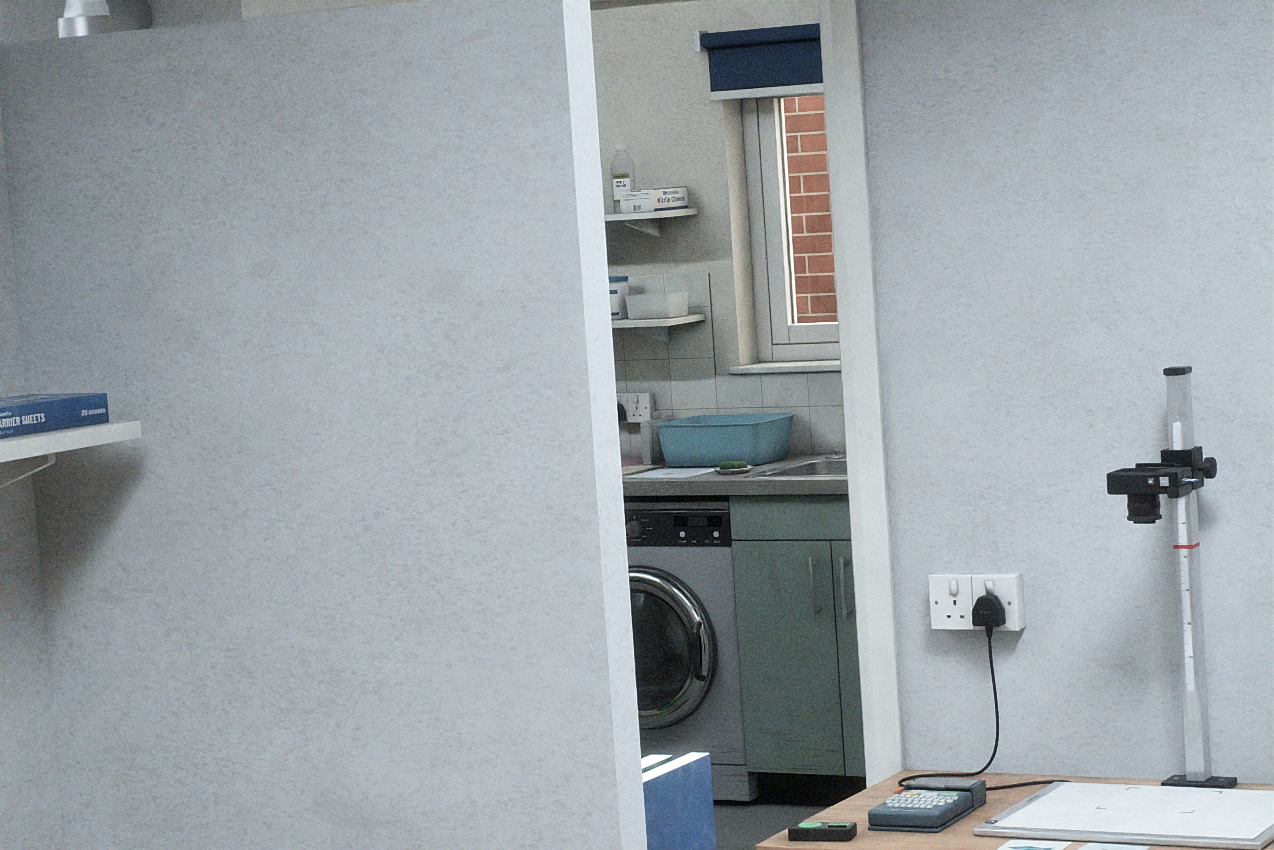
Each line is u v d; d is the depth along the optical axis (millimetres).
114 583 3161
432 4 2899
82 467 3165
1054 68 4610
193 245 3065
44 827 3206
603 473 2882
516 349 2896
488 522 2932
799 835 4377
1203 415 4556
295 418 3028
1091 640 4682
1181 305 4554
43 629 3210
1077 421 4654
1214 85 4493
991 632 4706
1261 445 4518
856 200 4774
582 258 2854
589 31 2873
